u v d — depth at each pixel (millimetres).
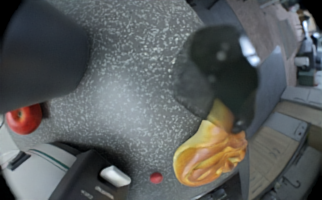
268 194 534
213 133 119
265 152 977
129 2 97
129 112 134
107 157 147
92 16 94
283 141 833
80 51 85
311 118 557
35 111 85
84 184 66
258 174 820
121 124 137
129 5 99
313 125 491
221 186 213
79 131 131
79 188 58
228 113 53
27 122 69
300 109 821
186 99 100
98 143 139
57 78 66
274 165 726
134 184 170
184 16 112
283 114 1122
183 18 113
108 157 147
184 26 116
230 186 227
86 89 119
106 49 111
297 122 773
